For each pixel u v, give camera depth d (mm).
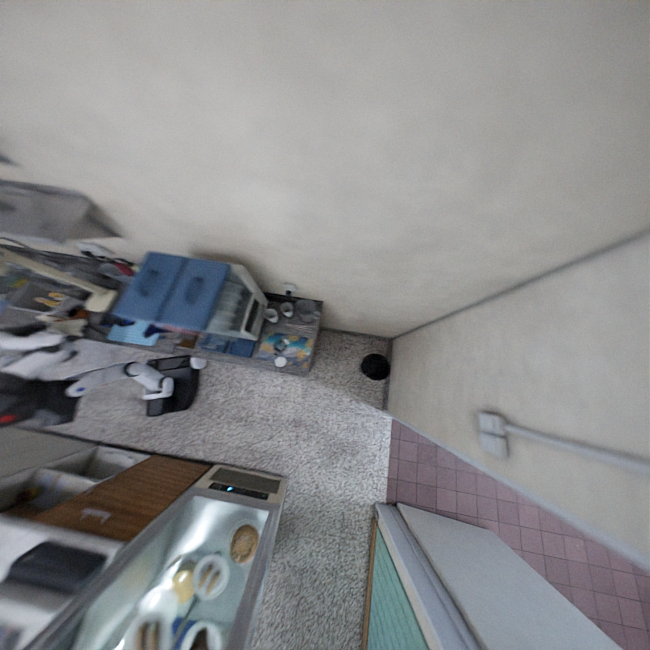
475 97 304
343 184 479
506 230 527
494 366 794
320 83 318
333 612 1422
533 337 670
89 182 615
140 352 2008
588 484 479
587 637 912
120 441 1755
